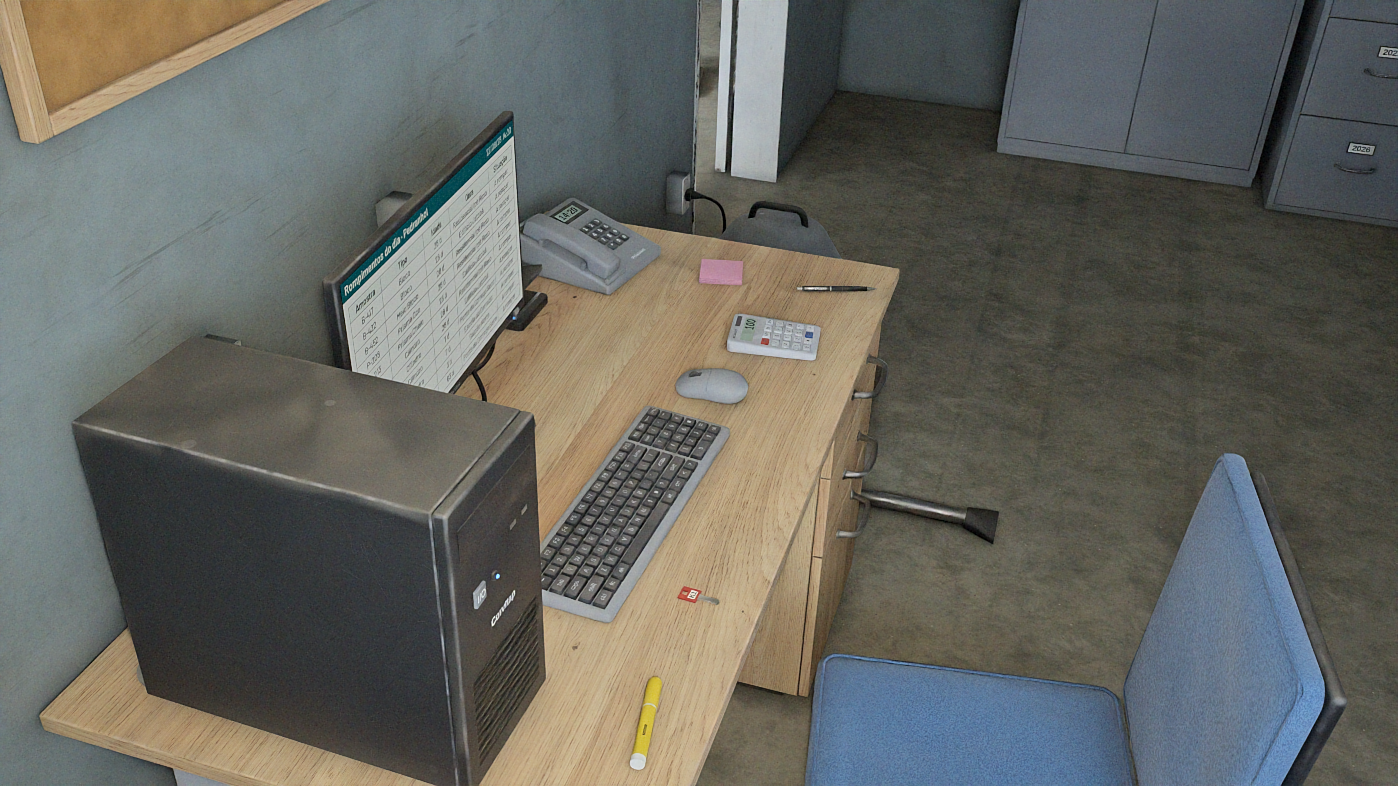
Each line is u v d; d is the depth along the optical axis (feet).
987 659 8.396
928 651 8.442
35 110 3.988
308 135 5.585
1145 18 14.456
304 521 3.901
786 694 8.082
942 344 11.806
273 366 4.340
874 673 6.160
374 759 4.405
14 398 4.240
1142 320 12.299
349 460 3.904
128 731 4.565
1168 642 5.415
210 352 4.404
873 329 7.137
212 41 4.730
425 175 6.679
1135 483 10.079
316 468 3.865
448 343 5.603
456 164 5.398
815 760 5.727
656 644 5.009
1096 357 11.690
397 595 3.930
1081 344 11.880
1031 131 15.490
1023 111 15.397
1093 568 9.199
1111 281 12.963
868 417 8.250
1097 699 6.065
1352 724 8.013
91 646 4.845
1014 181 15.028
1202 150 15.002
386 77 6.120
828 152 15.609
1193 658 5.130
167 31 4.529
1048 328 12.115
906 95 17.251
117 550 4.294
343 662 4.189
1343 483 10.161
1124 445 10.516
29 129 4.007
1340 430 10.797
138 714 4.632
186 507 4.057
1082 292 12.745
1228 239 13.871
